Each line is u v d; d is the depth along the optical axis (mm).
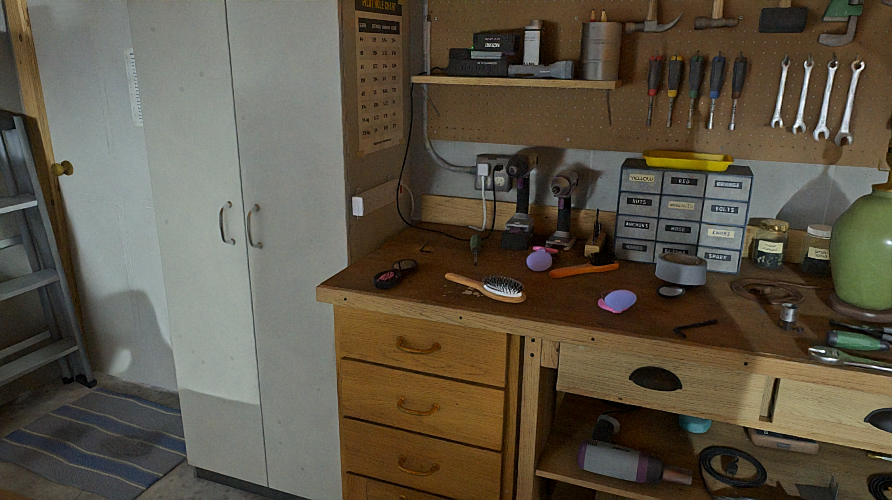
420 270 1571
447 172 1967
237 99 1661
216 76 1664
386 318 1462
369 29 1642
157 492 2102
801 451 1526
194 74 1686
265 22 1569
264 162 1687
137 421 2487
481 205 1932
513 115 1819
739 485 1406
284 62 1581
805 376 1130
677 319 1303
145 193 2447
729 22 1523
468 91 1845
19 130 2368
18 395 2660
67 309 2607
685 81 1636
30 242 2524
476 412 1448
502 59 1683
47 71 2448
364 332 1495
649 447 1545
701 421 1601
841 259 1307
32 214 2511
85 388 2733
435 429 1502
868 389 1099
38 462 2228
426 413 1452
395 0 1763
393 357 1486
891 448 1160
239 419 1993
